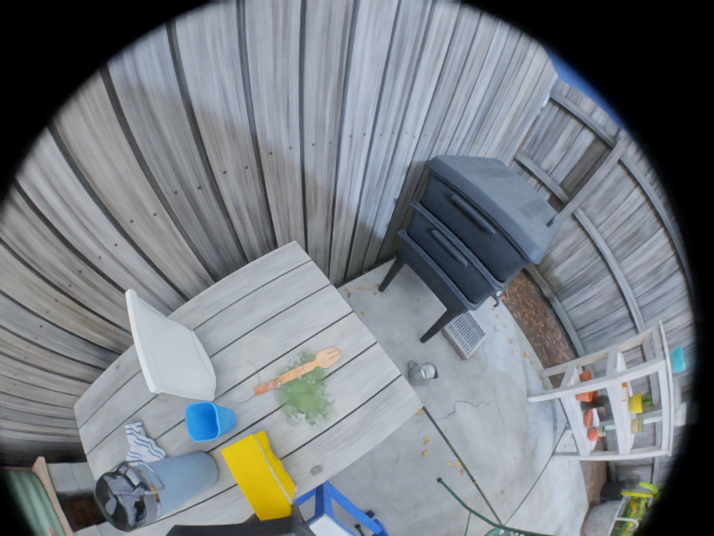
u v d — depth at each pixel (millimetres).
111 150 118
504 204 371
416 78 253
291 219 574
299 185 477
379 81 253
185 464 249
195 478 247
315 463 365
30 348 153
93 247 221
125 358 389
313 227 662
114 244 261
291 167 412
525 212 383
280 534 105
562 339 1195
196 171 282
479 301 660
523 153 741
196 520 290
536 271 1220
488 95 311
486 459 875
